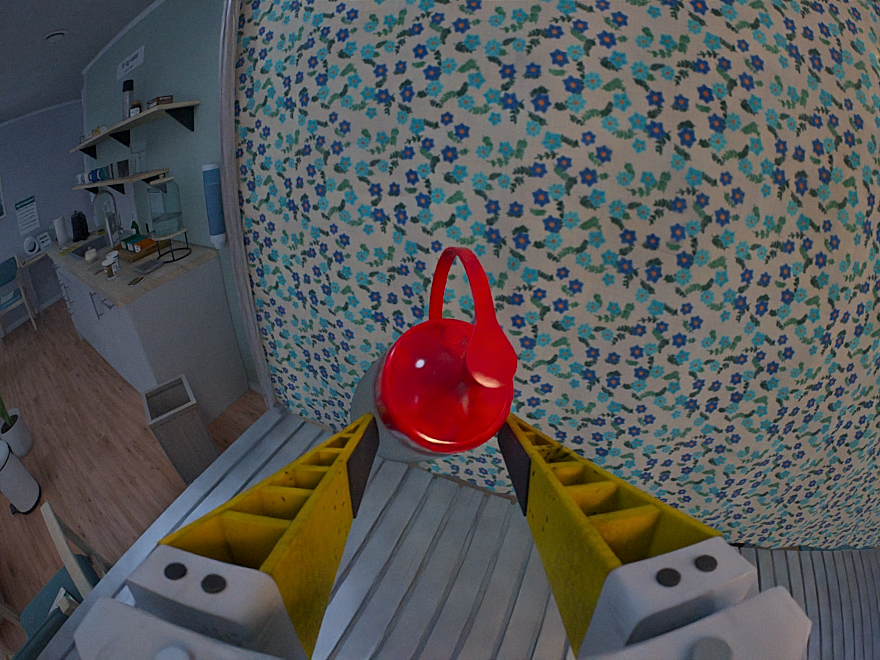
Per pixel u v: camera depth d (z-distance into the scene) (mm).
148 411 1183
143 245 1437
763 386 332
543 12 246
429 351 130
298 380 652
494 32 278
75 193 2543
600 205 332
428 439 124
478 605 422
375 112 365
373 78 344
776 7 137
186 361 1498
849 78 125
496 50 287
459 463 595
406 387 126
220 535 59
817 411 303
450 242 408
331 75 350
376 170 402
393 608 401
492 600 420
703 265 308
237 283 552
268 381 674
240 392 1930
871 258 197
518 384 466
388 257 457
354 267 473
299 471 90
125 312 1161
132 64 1178
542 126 308
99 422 1502
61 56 864
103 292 1119
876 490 266
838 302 239
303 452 635
